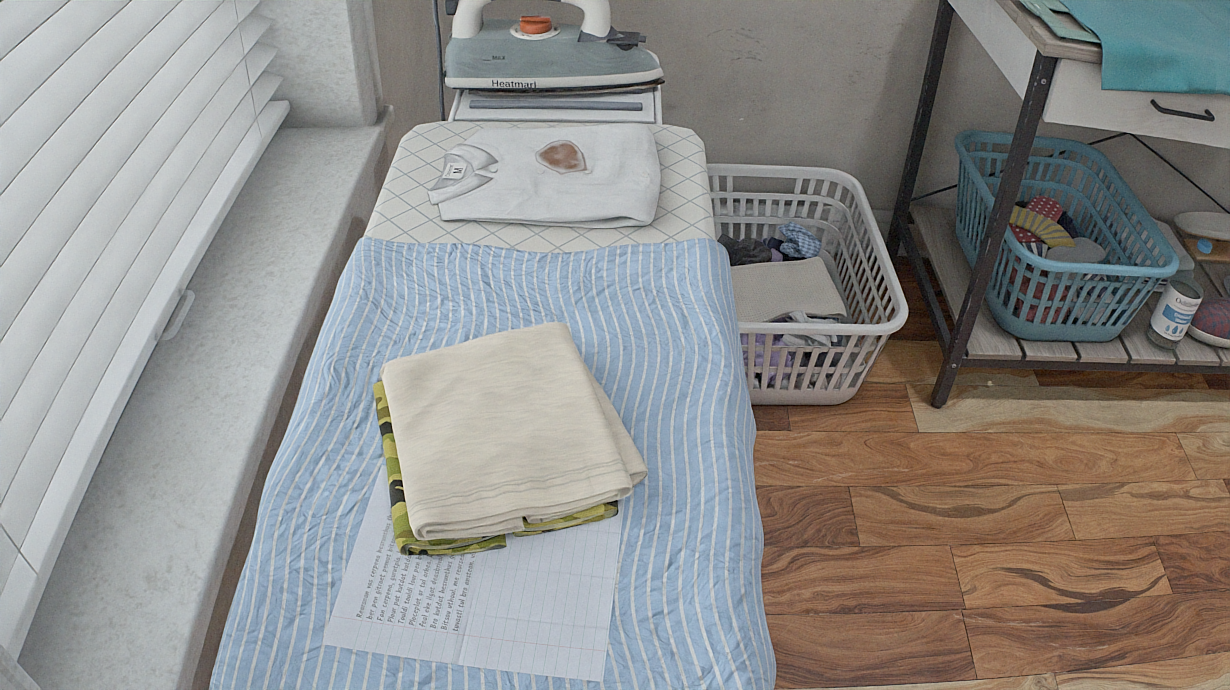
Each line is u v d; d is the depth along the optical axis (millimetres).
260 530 651
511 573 636
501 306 848
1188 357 1899
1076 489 1828
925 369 2090
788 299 2040
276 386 854
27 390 638
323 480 690
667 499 690
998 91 2096
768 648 610
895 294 1865
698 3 1972
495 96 1164
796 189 2239
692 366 795
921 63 2056
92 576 674
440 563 640
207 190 940
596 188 982
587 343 814
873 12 1972
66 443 668
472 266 891
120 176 785
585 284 875
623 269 893
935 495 1816
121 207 761
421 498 645
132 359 793
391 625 600
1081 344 1917
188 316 916
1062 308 1823
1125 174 2239
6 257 572
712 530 661
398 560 640
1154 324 1901
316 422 724
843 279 2328
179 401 826
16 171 578
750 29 2013
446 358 744
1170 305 1840
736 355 841
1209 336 1903
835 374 1899
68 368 671
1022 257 1740
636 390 773
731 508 677
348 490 685
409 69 1510
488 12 1986
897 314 1828
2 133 595
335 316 824
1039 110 1481
